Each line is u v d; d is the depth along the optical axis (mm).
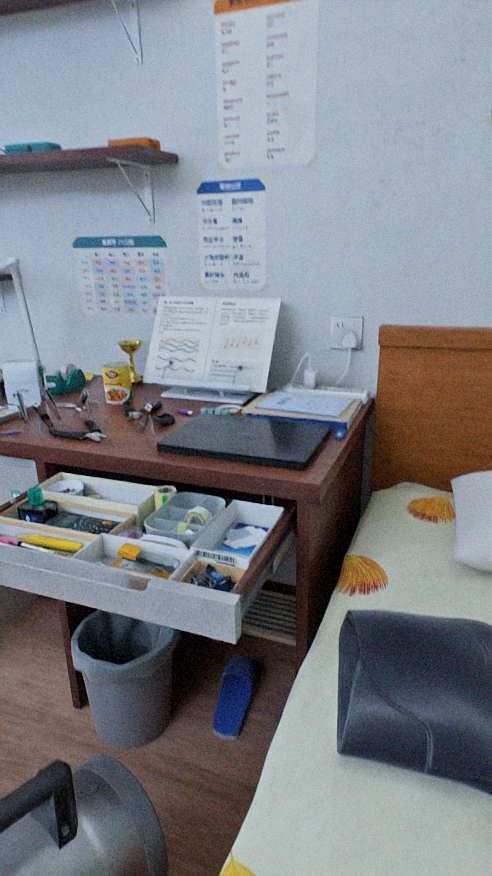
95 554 981
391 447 1507
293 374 1601
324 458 1116
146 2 1426
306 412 1314
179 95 1468
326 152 1381
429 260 1373
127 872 864
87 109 1573
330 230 1436
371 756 678
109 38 1488
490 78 1218
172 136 1508
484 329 1323
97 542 982
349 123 1342
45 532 1044
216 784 1279
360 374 1529
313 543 1090
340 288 1473
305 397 1435
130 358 1688
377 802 659
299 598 1103
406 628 851
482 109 1240
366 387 1535
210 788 1271
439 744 674
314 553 1108
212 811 1222
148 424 1345
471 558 1041
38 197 1722
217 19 1376
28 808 802
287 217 1465
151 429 1277
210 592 805
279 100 1382
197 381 1492
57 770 842
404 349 1411
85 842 854
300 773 696
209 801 1243
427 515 1309
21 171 1664
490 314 1363
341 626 943
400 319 1443
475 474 1299
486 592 1028
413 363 1414
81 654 1309
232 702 1472
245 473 1055
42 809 854
